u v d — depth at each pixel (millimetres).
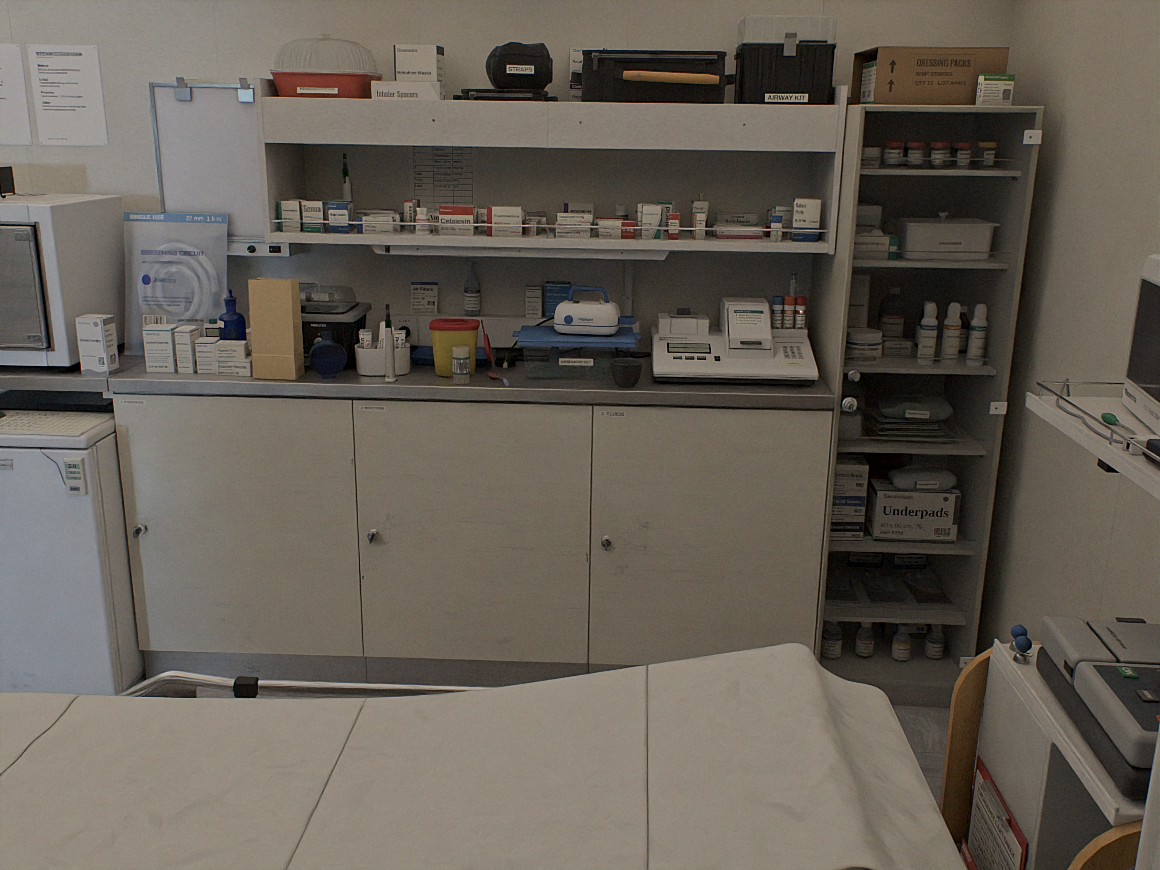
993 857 1735
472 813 1568
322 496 3123
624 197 3373
